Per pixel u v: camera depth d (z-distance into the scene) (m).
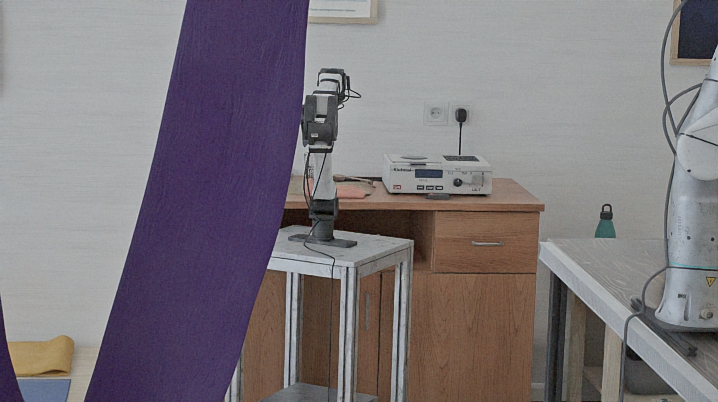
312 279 5.034
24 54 5.317
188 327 2.071
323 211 4.701
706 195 3.232
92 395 2.129
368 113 5.484
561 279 3.992
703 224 3.235
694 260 3.251
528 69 5.522
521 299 5.125
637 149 5.616
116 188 5.429
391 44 5.452
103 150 5.402
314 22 5.389
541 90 5.540
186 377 2.059
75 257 5.454
